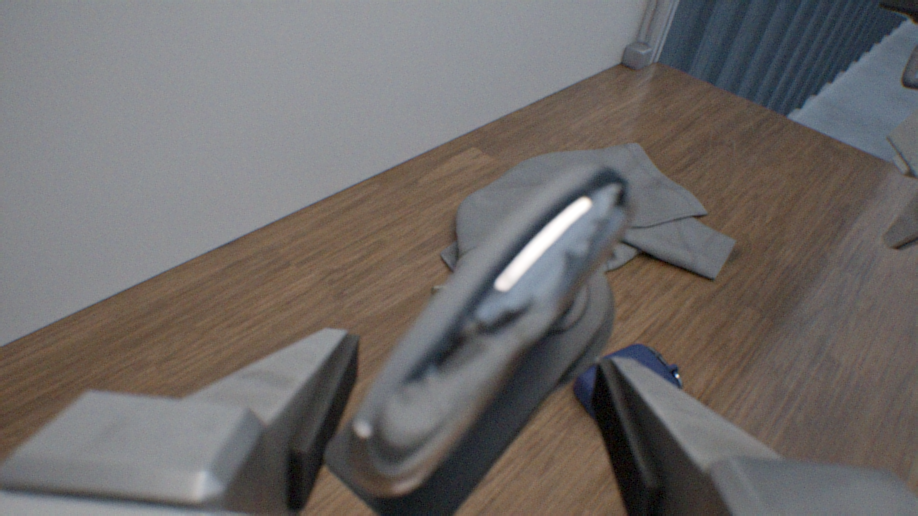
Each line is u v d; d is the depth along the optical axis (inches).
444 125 25.05
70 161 14.43
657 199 23.83
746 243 23.33
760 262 22.56
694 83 34.03
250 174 18.73
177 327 16.78
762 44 68.28
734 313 20.28
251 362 16.25
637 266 21.42
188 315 17.14
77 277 16.15
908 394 18.61
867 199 27.05
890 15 128.63
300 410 2.79
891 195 27.61
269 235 20.05
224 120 17.02
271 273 18.78
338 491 13.96
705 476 2.16
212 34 15.43
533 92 29.11
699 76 57.67
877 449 16.90
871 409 17.96
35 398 14.65
